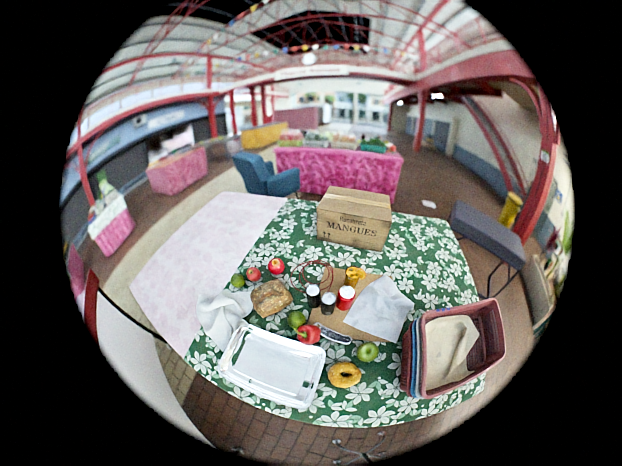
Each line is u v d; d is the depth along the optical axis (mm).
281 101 18724
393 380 300
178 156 3425
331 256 831
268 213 1157
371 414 189
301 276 730
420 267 727
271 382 319
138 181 4793
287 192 2241
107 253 1126
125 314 338
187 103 6544
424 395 134
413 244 871
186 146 7934
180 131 8006
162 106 4819
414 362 268
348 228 815
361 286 670
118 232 1511
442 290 586
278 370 365
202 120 8446
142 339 361
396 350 407
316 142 2487
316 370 368
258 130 6273
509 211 1363
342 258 818
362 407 226
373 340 457
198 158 3804
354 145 2368
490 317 269
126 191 4054
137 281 517
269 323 529
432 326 383
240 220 1088
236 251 848
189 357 313
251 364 369
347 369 350
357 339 469
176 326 412
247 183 2180
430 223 1028
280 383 320
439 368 236
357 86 15528
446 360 251
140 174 4887
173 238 894
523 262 532
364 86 15302
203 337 416
